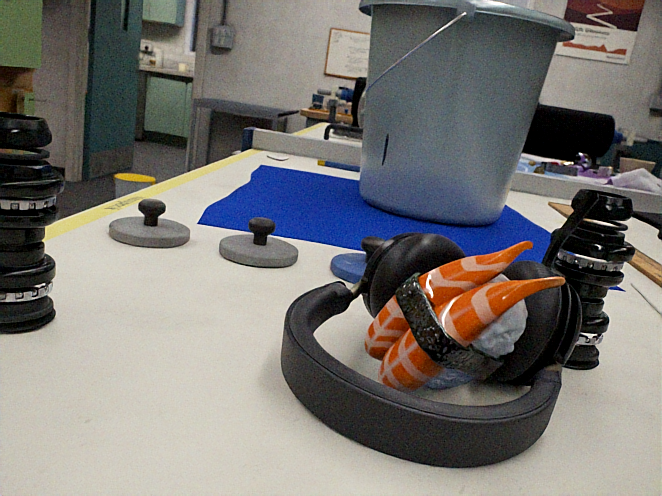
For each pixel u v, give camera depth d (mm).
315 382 293
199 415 288
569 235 400
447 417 267
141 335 362
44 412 272
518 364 340
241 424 286
